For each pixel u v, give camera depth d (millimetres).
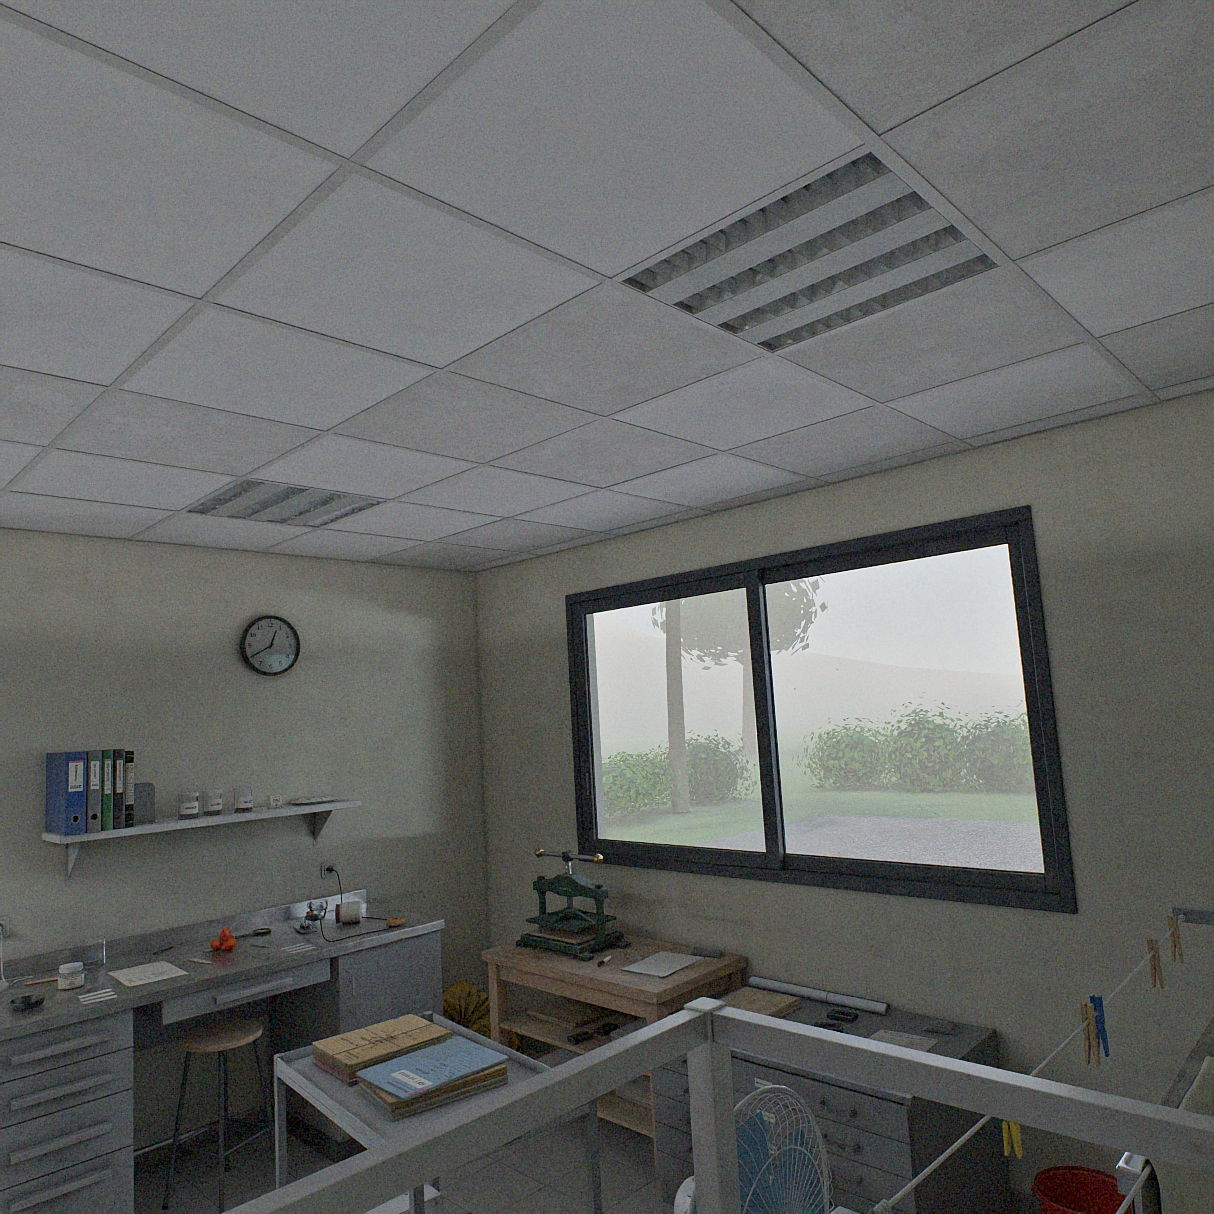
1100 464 2907
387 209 1512
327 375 2209
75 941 3551
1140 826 2771
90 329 1883
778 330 2093
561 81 1227
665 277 1811
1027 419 2894
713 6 1105
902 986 3295
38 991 3167
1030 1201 2928
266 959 3466
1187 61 1246
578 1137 3709
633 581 4373
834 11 1127
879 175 1494
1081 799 2897
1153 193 1586
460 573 5213
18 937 3413
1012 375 2480
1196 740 2677
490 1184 3367
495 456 2978
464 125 1307
